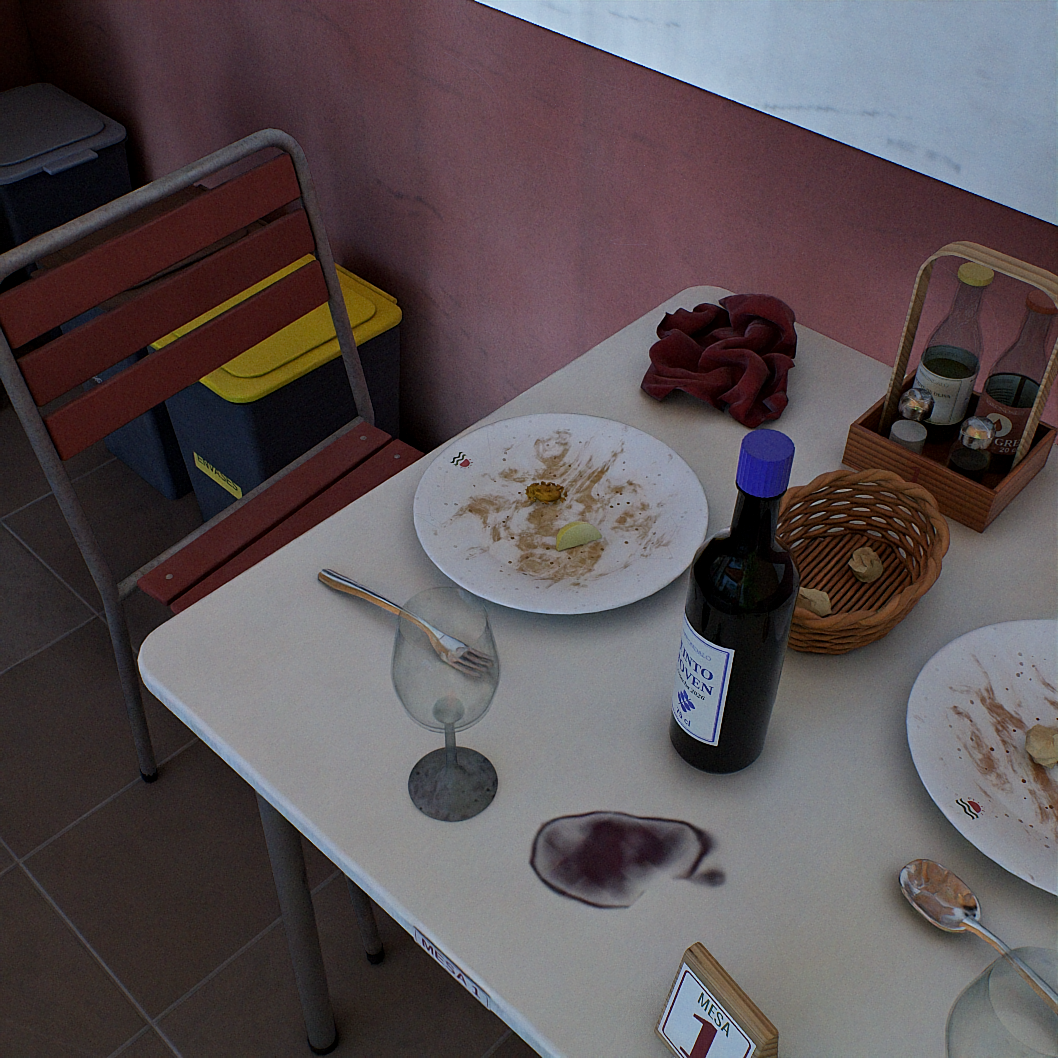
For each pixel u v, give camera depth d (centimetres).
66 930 166.3
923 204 129.6
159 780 183.7
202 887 171.0
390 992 160.2
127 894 170.2
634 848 90.4
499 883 88.4
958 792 91.6
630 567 109.0
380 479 164.6
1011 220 123.5
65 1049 154.7
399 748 96.9
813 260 143.4
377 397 201.0
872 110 128.4
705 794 93.9
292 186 155.1
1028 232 122.8
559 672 102.5
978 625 106.4
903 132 127.1
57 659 200.5
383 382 200.1
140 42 227.8
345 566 111.3
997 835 88.9
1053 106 114.9
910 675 102.4
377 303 195.5
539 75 159.8
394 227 199.7
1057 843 89.6
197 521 224.2
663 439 124.4
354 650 104.1
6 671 198.7
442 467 117.6
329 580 109.4
